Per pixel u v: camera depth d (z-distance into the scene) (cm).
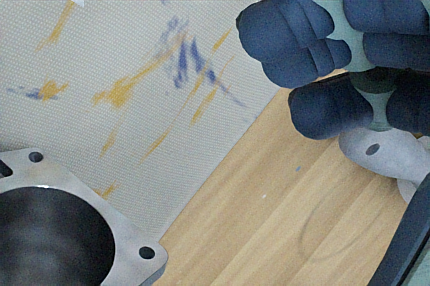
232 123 42.1
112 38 34.0
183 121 39.8
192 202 44.4
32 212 34.0
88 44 33.4
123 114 37.1
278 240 52.4
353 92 17.6
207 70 38.7
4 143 33.9
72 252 35.4
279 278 55.7
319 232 55.1
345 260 60.2
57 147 35.9
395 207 60.0
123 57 35.0
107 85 35.5
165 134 39.6
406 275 10.7
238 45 38.9
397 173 48.8
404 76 17.5
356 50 17.0
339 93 17.6
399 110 17.4
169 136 39.9
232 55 39.1
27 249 35.6
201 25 36.6
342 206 54.8
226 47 38.5
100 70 34.7
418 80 17.3
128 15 33.8
